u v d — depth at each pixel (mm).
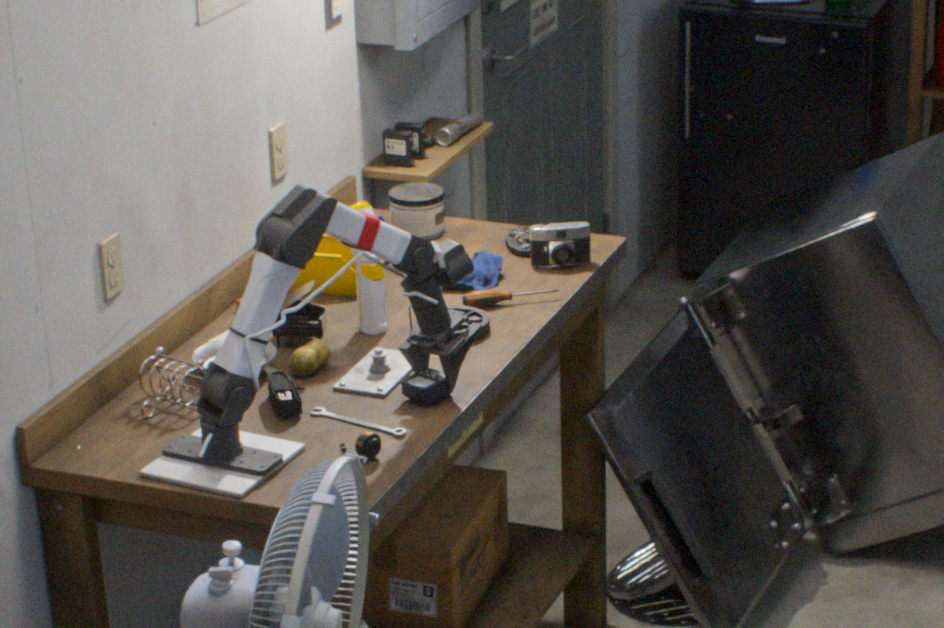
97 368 3898
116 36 3822
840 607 5028
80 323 3854
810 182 6460
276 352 4115
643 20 6513
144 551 4185
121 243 3943
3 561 3732
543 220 5958
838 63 6275
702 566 4696
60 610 3876
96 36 3762
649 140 6731
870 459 5059
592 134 6240
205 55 4124
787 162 6459
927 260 4906
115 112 3858
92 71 3767
